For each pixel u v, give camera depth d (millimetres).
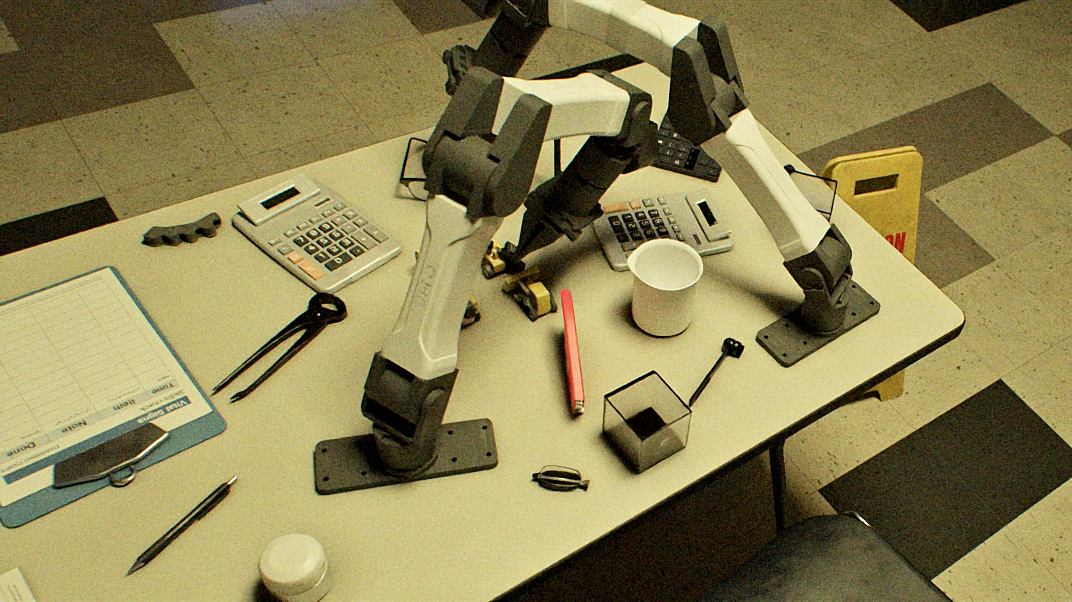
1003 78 3321
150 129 2426
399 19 2880
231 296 1275
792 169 1640
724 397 1331
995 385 2457
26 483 1068
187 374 1189
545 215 1262
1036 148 3111
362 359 1255
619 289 1413
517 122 982
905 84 3186
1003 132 3129
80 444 1107
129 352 1191
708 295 1439
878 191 1980
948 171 2950
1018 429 2383
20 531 1040
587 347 1337
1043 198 2961
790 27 3257
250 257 1319
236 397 1178
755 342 1402
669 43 1177
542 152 1557
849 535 1584
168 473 1112
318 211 1375
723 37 1216
